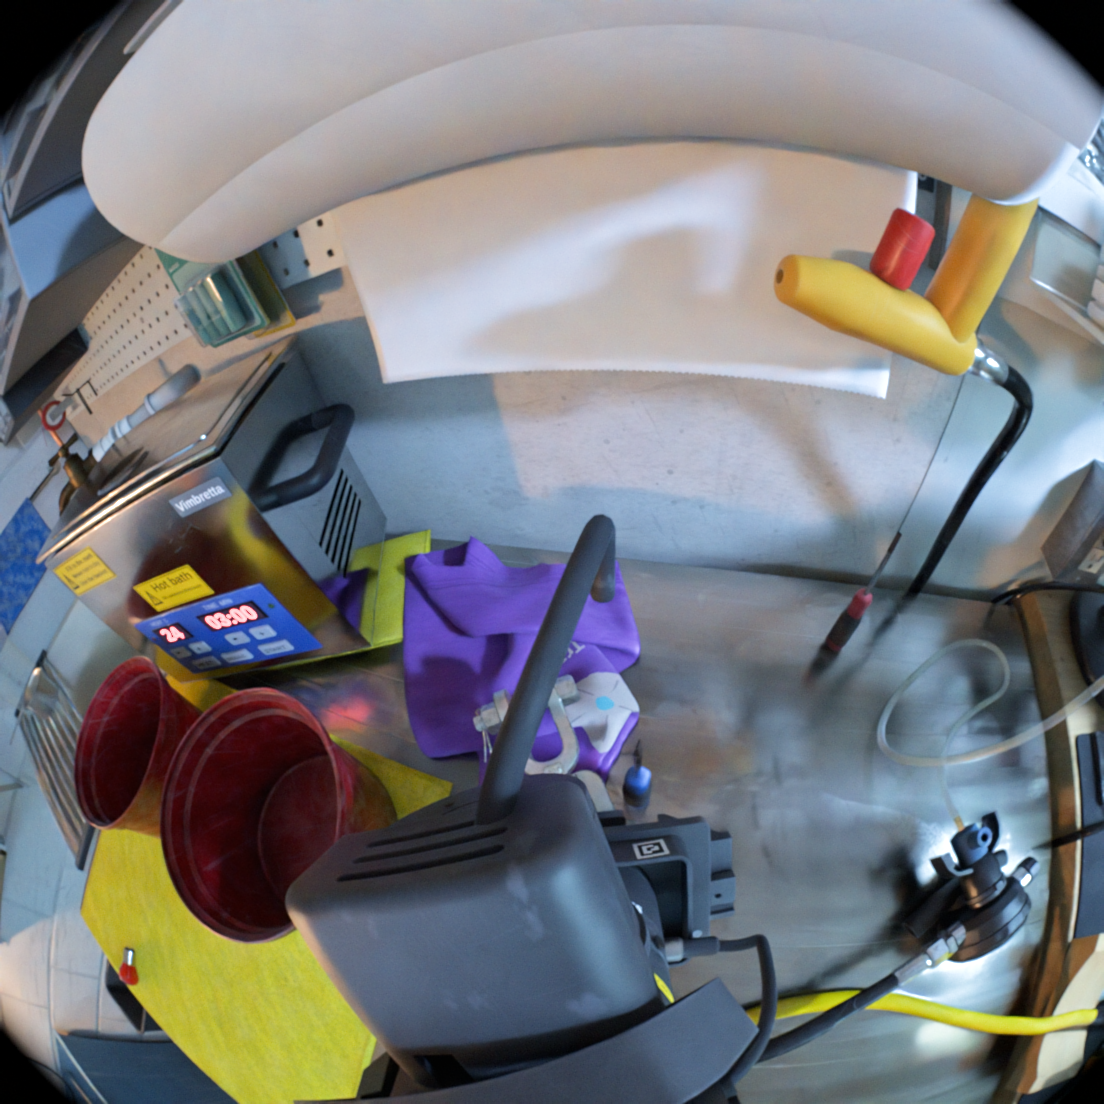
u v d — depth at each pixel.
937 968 0.138
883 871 0.202
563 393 0.313
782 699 0.298
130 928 0.189
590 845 0.057
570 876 0.051
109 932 0.177
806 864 0.221
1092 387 0.137
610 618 0.351
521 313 0.195
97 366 0.352
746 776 0.269
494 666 0.351
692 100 0.056
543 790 0.079
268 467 0.251
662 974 0.095
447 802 0.111
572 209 0.149
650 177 0.130
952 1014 0.098
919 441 0.247
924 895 0.179
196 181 0.062
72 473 0.292
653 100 0.058
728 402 0.282
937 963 0.119
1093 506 0.177
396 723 0.332
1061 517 0.223
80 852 0.233
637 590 0.381
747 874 0.227
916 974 0.121
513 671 0.332
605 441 0.339
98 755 0.245
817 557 0.369
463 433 0.368
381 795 0.269
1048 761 0.204
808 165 0.105
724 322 0.172
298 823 0.276
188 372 0.356
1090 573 0.206
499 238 0.166
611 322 0.187
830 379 0.171
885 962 0.158
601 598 0.119
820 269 0.105
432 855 0.060
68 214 0.086
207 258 0.106
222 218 0.084
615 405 0.310
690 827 0.159
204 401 0.247
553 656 0.084
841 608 0.336
